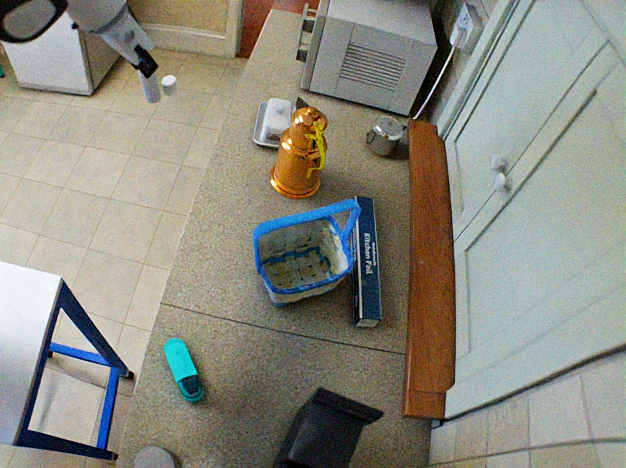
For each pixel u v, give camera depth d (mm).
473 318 796
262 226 729
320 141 894
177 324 847
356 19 1061
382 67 1156
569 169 560
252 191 1053
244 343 849
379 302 891
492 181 817
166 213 2046
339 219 1048
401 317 932
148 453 613
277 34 1449
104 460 1395
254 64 1329
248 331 864
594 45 517
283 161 987
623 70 458
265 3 3274
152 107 2419
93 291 1770
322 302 924
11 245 1802
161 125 2349
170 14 2533
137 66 728
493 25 851
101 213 1987
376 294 899
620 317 380
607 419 373
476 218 866
